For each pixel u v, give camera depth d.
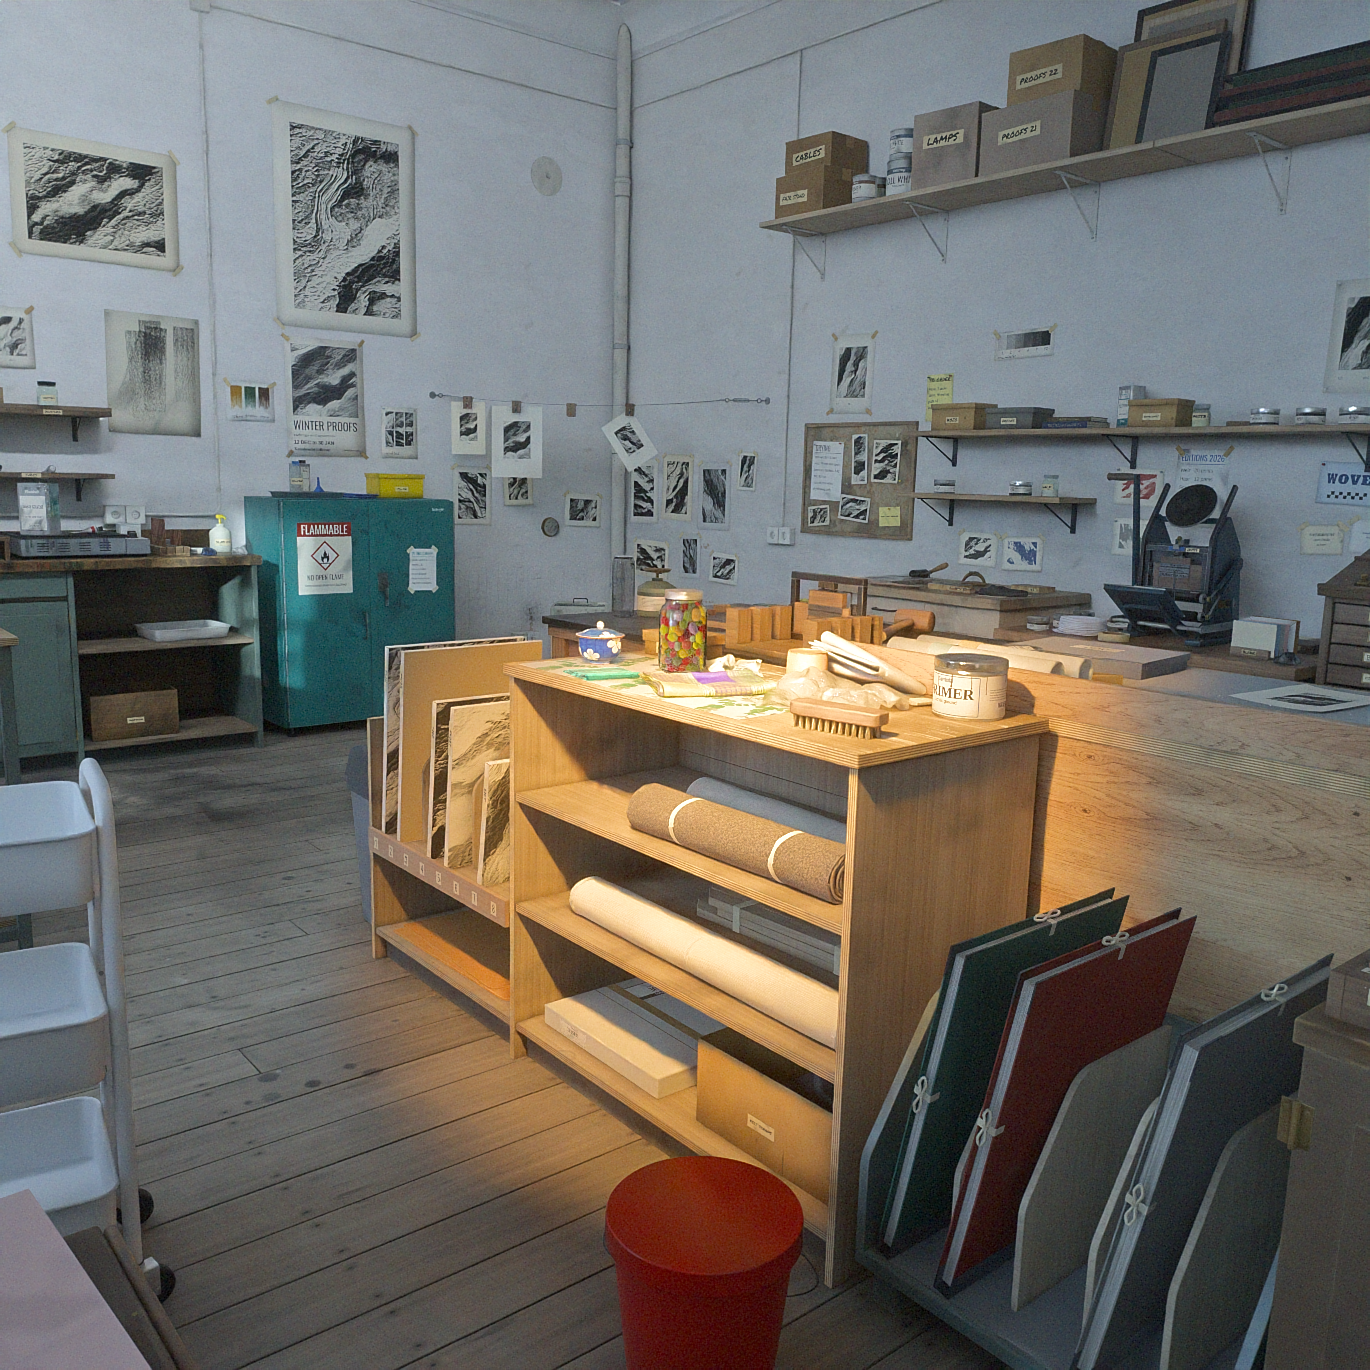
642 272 7.106
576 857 2.736
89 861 1.709
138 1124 2.407
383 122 6.176
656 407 7.122
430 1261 2.013
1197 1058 1.446
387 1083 2.595
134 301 5.562
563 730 2.660
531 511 7.086
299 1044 2.761
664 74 6.791
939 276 5.466
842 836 2.120
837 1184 1.934
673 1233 1.640
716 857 2.164
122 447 5.624
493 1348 1.816
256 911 3.576
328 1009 2.942
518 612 7.133
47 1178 1.996
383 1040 2.788
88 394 5.499
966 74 5.254
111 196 5.433
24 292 5.276
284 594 5.687
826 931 2.377
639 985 2.799
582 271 7.061
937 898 1.988
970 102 5.252
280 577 5.710
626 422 6.492
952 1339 1.858
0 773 4.996
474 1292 1.939
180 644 5.337
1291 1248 1.294
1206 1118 1.538
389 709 3.067
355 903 3.662
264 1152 2.320
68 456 5.485
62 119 5.268
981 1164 1.737
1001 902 2.109
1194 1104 1.491
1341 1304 1.255
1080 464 5.005
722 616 3.513
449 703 2.878
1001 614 4.669
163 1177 2.231
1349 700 2.351
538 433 6.550
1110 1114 1.858
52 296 5.347
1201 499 4.281
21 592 4.898
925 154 5.092
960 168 4.979
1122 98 4.578
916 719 2.066
